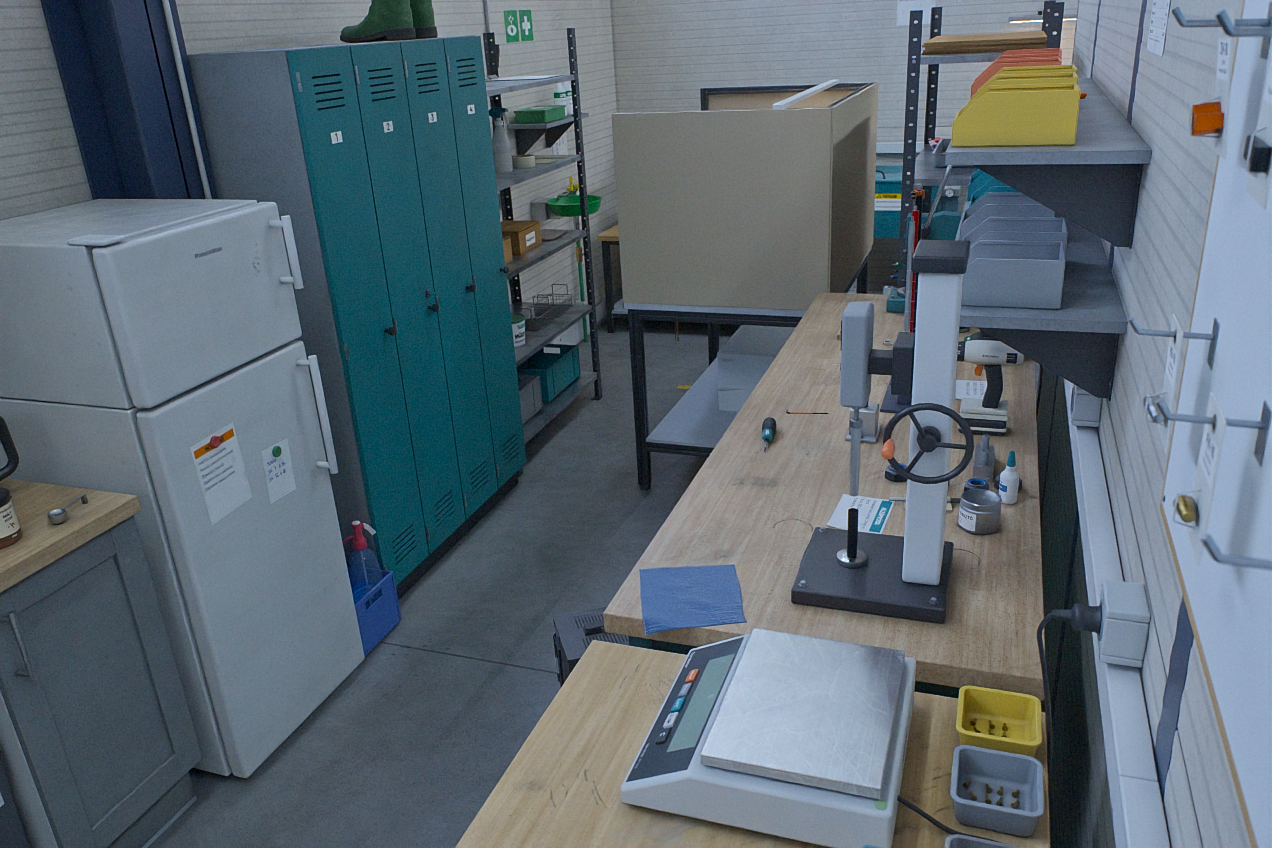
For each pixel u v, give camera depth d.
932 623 1.601
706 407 4.346
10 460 2.239
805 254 3.526
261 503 2.566
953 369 1.500
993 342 2.214
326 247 2.857
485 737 2.767
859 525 1.914
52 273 2.139
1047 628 2.692
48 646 2.082
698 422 4.192
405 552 3.384
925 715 1.427
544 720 1.463
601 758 1.381
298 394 2.669
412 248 3.275
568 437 4.728
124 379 2.206
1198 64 1.185
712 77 6.153
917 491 1.592
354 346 3.020
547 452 4.577
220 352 2.386
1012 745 1.309
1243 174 0.830
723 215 3.574
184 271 2.260
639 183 3.637
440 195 3.412
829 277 3.534
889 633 1.583
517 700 2.910
